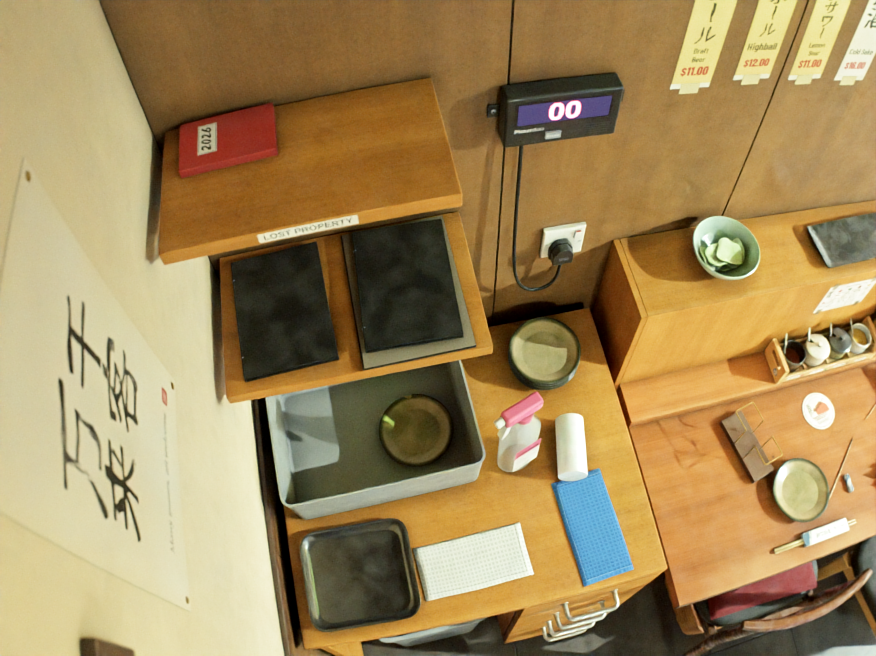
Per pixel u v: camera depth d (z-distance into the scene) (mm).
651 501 1567
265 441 1507
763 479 1584
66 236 627
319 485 1471
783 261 1472
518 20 961
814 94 1199
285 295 1210
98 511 598
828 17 1029
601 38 1016
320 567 1392
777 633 2094
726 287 1440
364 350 1169
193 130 960
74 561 526
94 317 676
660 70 1094
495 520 1441
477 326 1197
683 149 1280
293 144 960
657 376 1677
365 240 1253
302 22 886
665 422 1653
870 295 1577
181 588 777
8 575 414
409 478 1480
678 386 1664
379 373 1176
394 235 1257
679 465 1604
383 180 928
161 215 908
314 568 1390
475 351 1182
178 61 884
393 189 921
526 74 1055
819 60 1119
